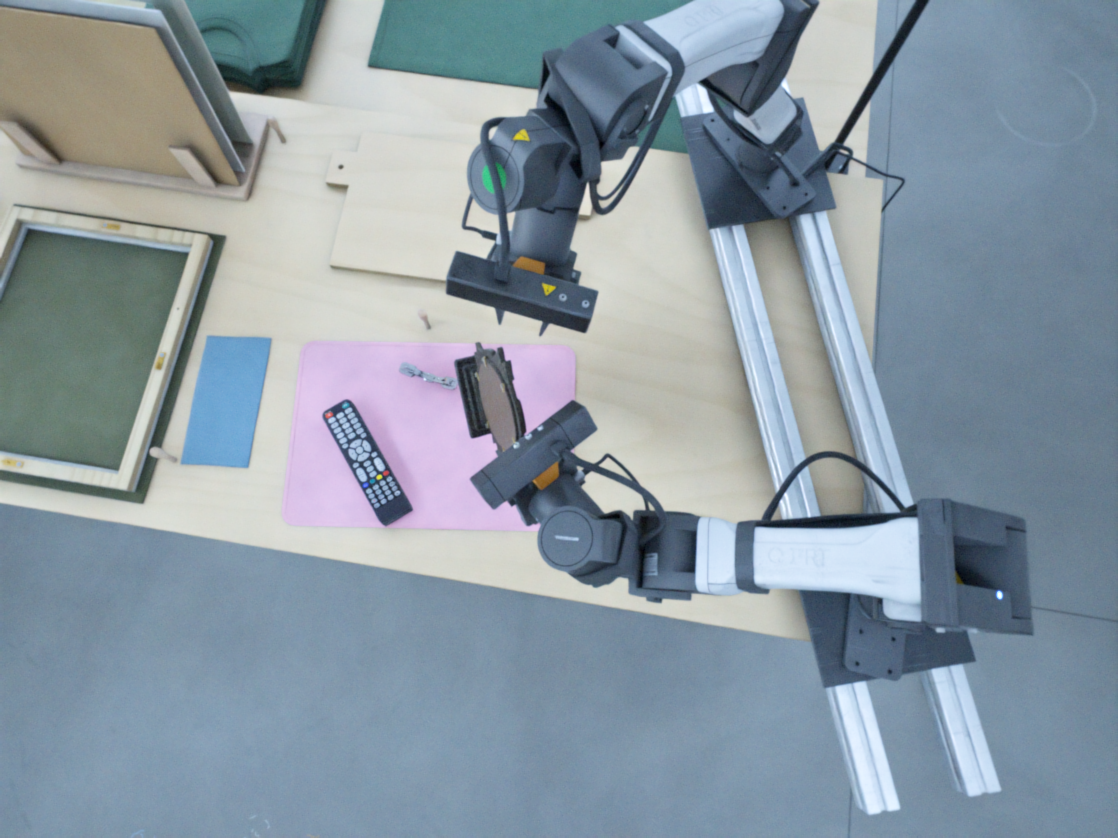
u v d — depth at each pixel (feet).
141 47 3.088
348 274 3.743
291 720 5.973
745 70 2.440
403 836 5.741
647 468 3.457
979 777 2.994
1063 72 7.420
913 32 7.577
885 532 1.867
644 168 3.871
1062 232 6.968
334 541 3.395
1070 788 5.748
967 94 7.376
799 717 5.911
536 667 6.044
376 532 3.403
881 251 6.952
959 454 6.439
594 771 5.835
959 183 7.122
